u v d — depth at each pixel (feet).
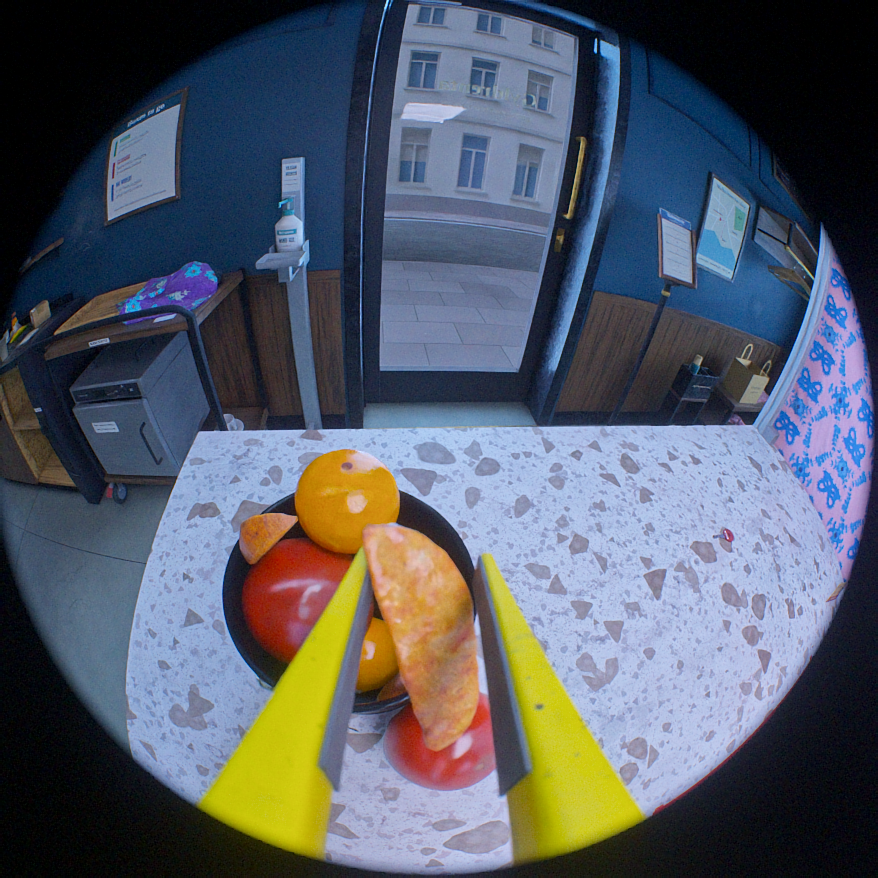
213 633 0.879
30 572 2.290
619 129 2.913
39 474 3.362
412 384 6.223
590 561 1.243
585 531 1.354
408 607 0.292
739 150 2.606
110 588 2.947
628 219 3.887
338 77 2.333
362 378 5.665
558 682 0.178
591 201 3.928
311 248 3.798
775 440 1.989
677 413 6.790
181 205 2.956
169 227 3.094
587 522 1.390
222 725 0.647
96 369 3.049
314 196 3.361
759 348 5.772
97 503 3.807
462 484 1.502
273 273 3.912
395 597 0.289
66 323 2.465
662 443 1.857
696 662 0.866
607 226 3.952
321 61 2.106
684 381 5.189
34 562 2.485
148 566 0.990
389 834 0.456
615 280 4.562
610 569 1.215
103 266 3.035
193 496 1.278
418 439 1.690
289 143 2.832
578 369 5.627
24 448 2.904
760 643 0.839
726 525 1.387
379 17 1.670
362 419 5.714
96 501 3.778
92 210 2.345
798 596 0.961
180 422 3.949
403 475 1.511
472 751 0.531
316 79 2.292
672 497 1.526
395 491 0.732
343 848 0.374
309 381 4.635
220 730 0.630
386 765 0.660
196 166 2.670
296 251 3.156
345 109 2.668
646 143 3.019
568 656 0.952
